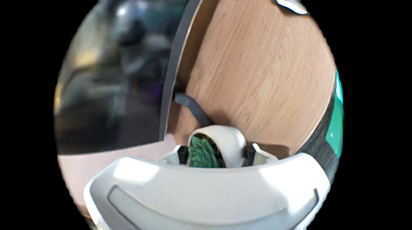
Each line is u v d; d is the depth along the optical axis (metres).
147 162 0.067
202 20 0.161
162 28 0.092
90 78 0.060
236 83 0.129
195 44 0.197
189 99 0.209
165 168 0.061
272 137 0.092
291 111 0.069
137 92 0.139
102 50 0.054
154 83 0.149
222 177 0.050
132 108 0.151
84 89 0.058
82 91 0.055
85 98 0.066
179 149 0.105
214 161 0.089
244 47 0.105
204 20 0.156
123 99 0.128
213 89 0.170
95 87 0.076
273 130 0.091
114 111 0.127
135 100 0.146
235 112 0.138
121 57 0.085
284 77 0.070
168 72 0.151
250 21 0.081
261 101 0.102
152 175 0.054
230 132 0.108
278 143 0.085
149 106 0.174
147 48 0.102
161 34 0.099
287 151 0.073
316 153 0.176
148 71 0.128
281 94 0.077
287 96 0.071
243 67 0.115
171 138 0.550
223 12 0.111
